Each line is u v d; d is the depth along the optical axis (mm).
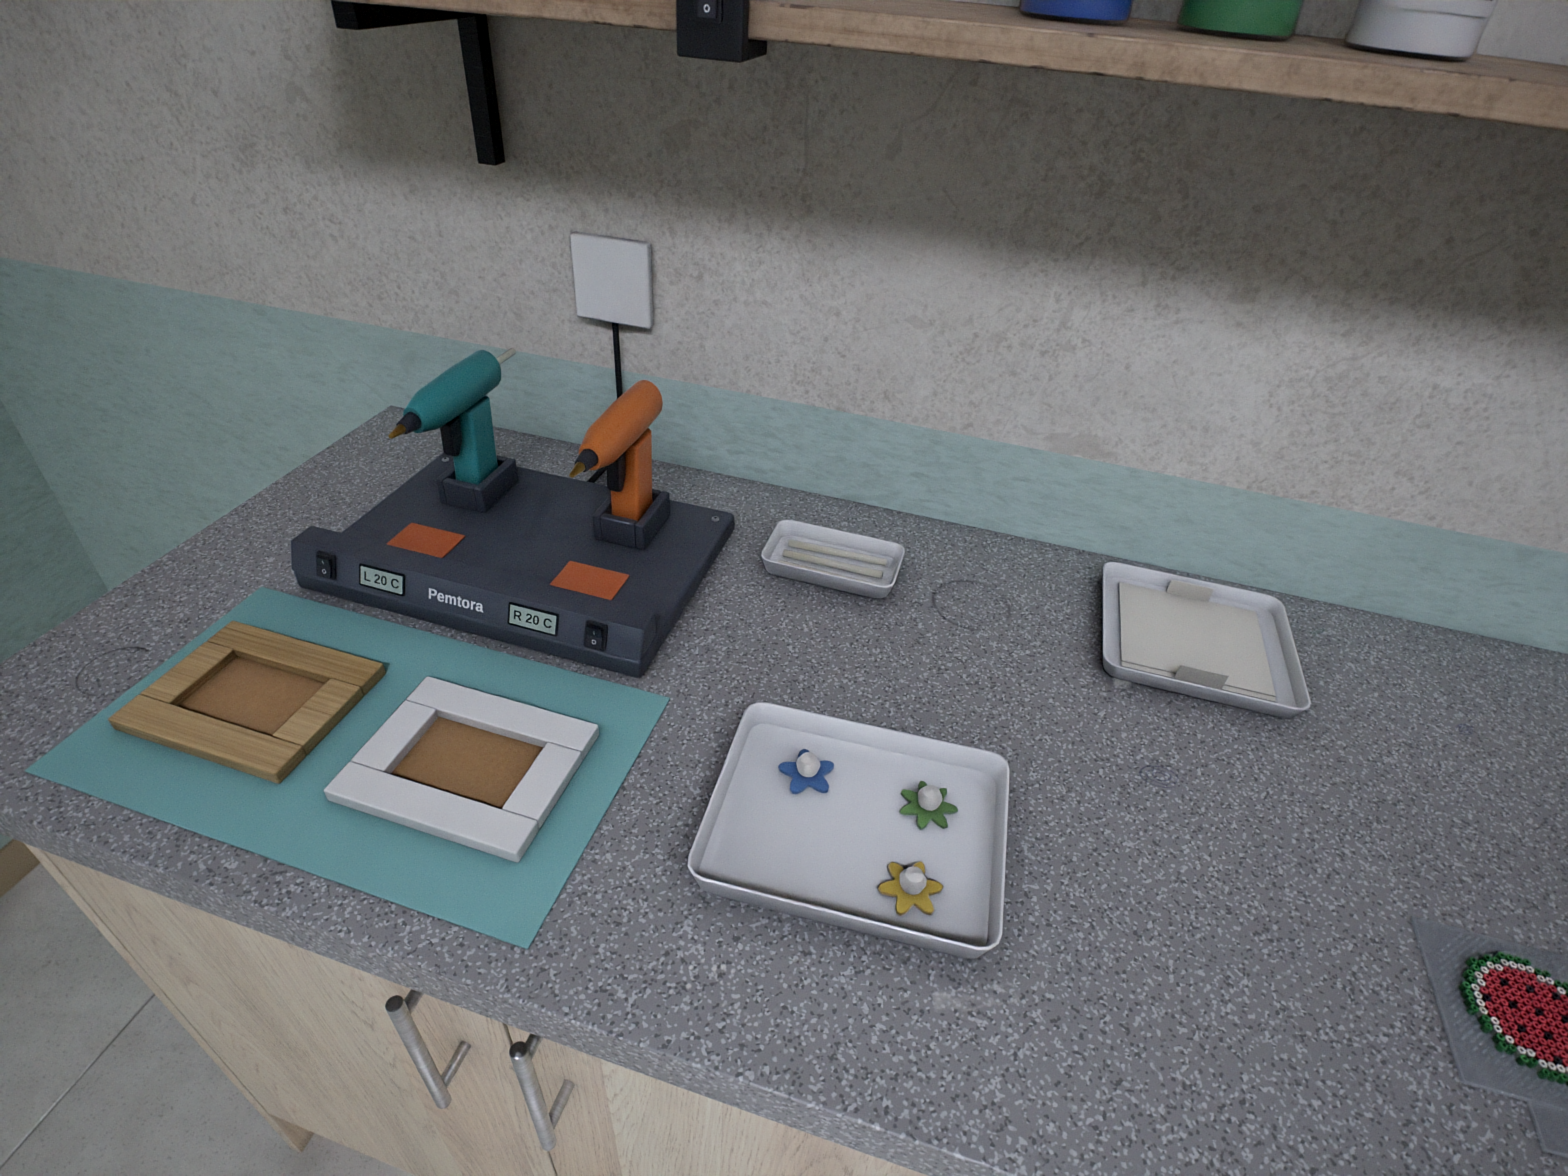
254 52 826
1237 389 742
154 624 709
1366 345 691
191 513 1302
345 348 1015
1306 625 797
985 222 723
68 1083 1223
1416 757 670
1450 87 428
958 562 845
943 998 497
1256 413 749
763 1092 455
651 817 587
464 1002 508
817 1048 471
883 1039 477
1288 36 554
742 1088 460
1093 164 673
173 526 1336
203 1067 1252
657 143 765
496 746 622
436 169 843
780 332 840
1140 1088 463
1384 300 668
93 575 1480
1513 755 678
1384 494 757
